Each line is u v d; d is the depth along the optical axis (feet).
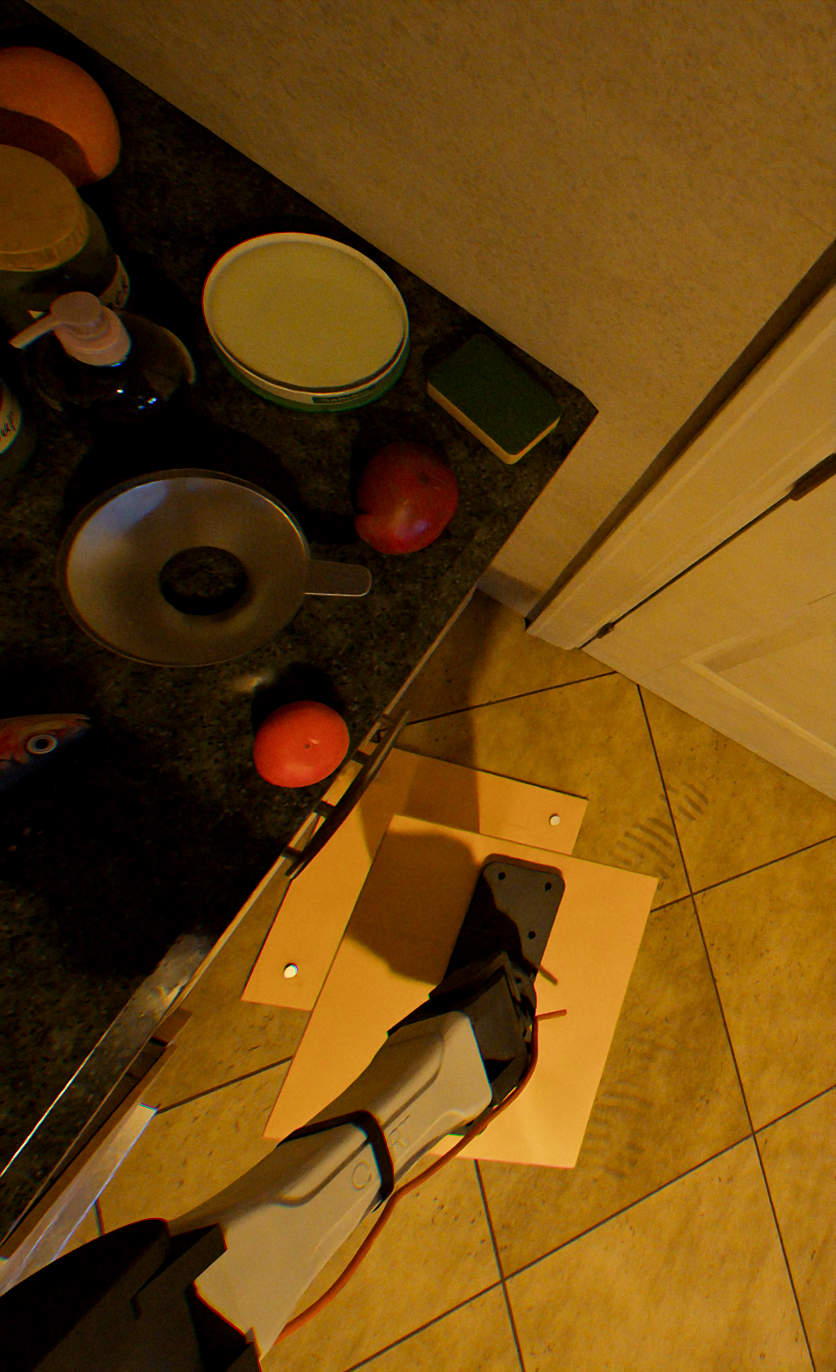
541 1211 4.572
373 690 2.133
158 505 1.868
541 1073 2.289
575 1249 4.609
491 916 2.285
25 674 1.816
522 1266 4.479
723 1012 5.260
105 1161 3.329
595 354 2.353
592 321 2.224
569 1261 4.584
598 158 1.726
